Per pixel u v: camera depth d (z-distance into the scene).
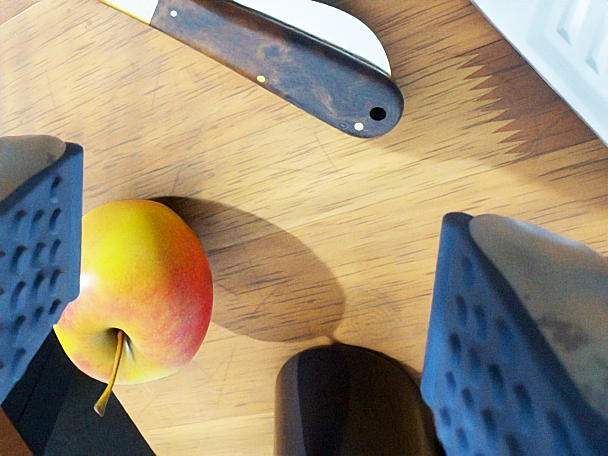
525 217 0.168
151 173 0.205
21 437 0.325
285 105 0.181
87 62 0.199
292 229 0.194
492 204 0.170
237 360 0.220
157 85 0.193
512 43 0.146
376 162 0.177
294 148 0.184
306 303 0.201
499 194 0.168
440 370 0.053
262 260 0.202
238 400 0.226
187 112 0.193
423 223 0.178
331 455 0.165
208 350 0.223
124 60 0.194
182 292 0.163
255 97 0.183
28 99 0.212
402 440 0.168
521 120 0.160
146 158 0.204
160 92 0.193
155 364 0.163
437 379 0.054
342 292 0.195
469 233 0.050
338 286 0.195
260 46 0.163
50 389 0.382
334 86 0.159
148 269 0.163
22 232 0.053
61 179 0.062
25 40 0.204
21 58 0.207
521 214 0.168
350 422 0.172
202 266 0.176
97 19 0.192
